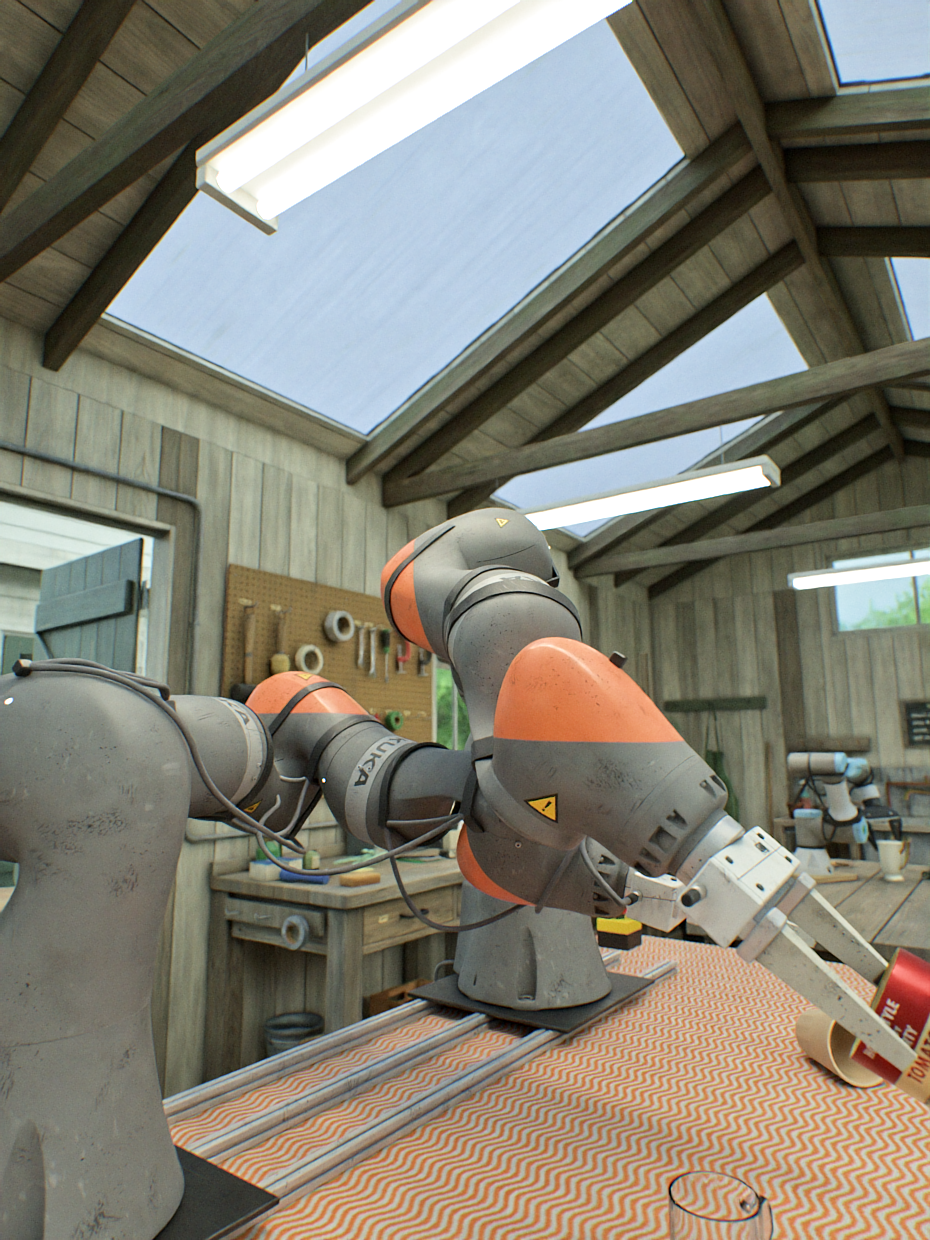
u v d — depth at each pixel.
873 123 2.184
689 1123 0.826
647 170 2.530
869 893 2.336
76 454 2.312
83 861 0.593
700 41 2.156
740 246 2.933
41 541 7.720
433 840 0.924
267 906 2.327
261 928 2.384
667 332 3.242
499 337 2.872
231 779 0.841
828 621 5.112
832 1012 0.491
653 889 0.727
